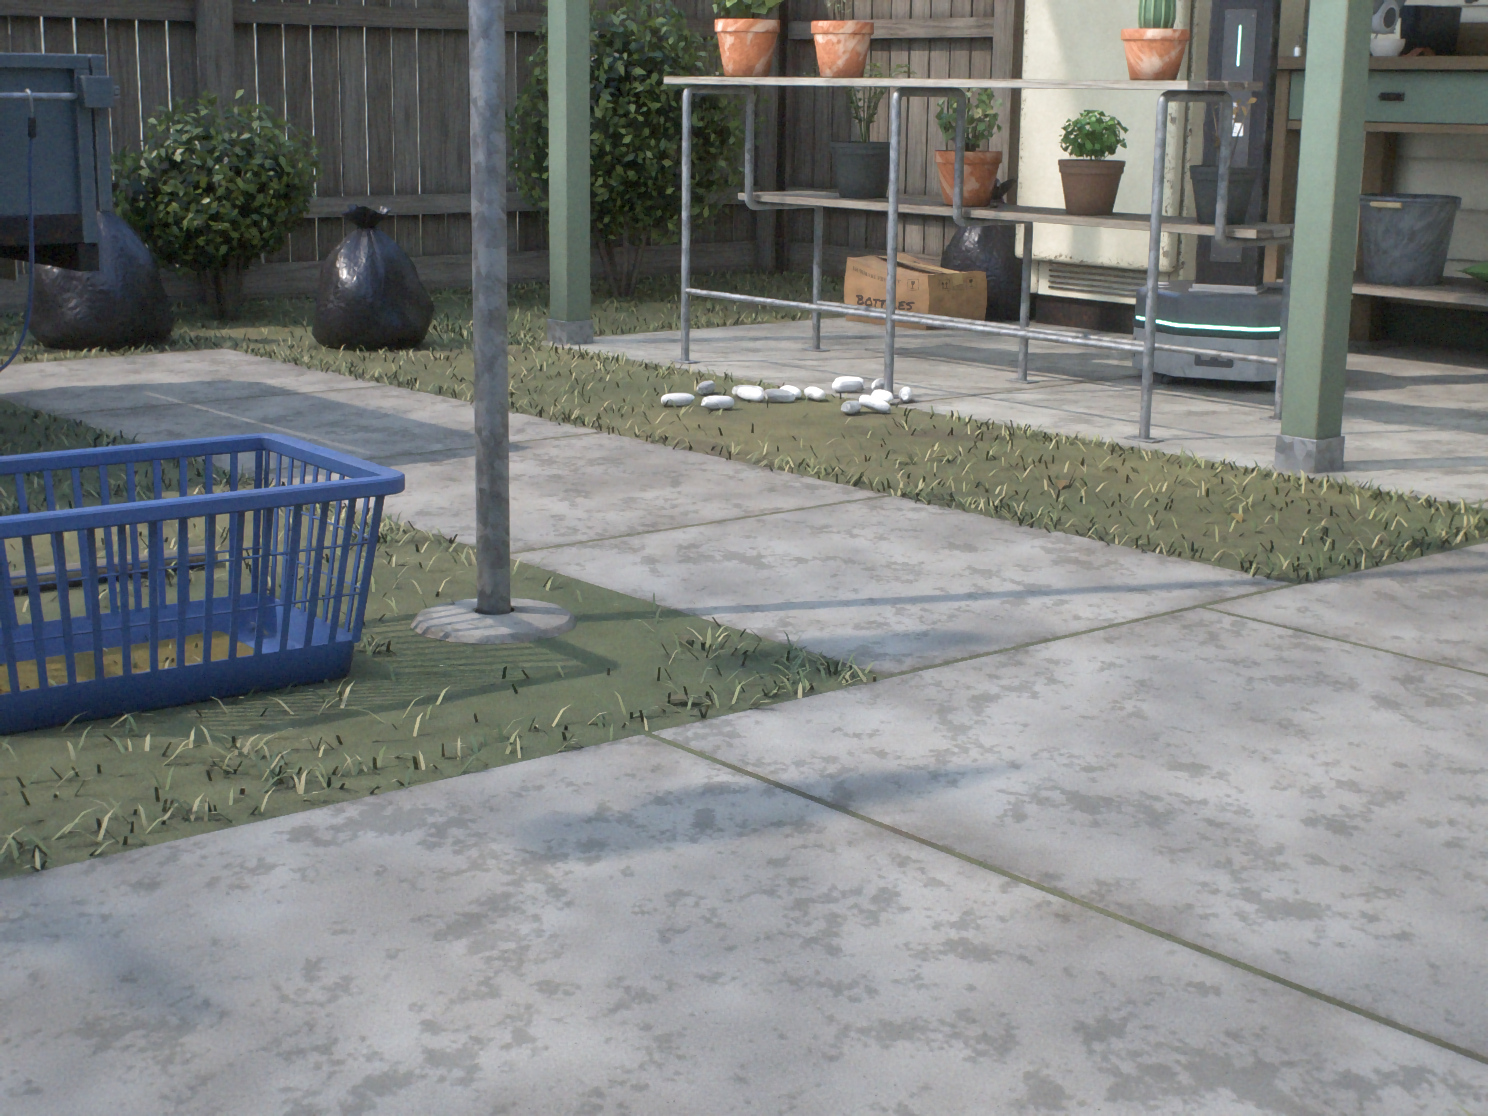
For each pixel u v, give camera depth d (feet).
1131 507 12.955
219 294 22.494
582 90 20.265
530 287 26.016
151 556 8.310
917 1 26.597
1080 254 22.139
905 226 27.277
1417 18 19.822
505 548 9.867
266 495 8.435
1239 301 17.770
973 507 12.875
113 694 8.402
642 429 15.329
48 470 9.192
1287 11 21.811
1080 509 12.651
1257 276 17.963
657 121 24.491
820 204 19.011
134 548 9.436
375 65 24.898
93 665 9.030
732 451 14.738
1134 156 21.427
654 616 10.051
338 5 24.291
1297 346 14.179
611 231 25.366
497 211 9.516
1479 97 18.716
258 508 8.426
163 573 9.520
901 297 22.483
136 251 19.863
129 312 19.671
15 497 12.623
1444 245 20.130
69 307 19.591
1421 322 21.672
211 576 8.494
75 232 13.585
